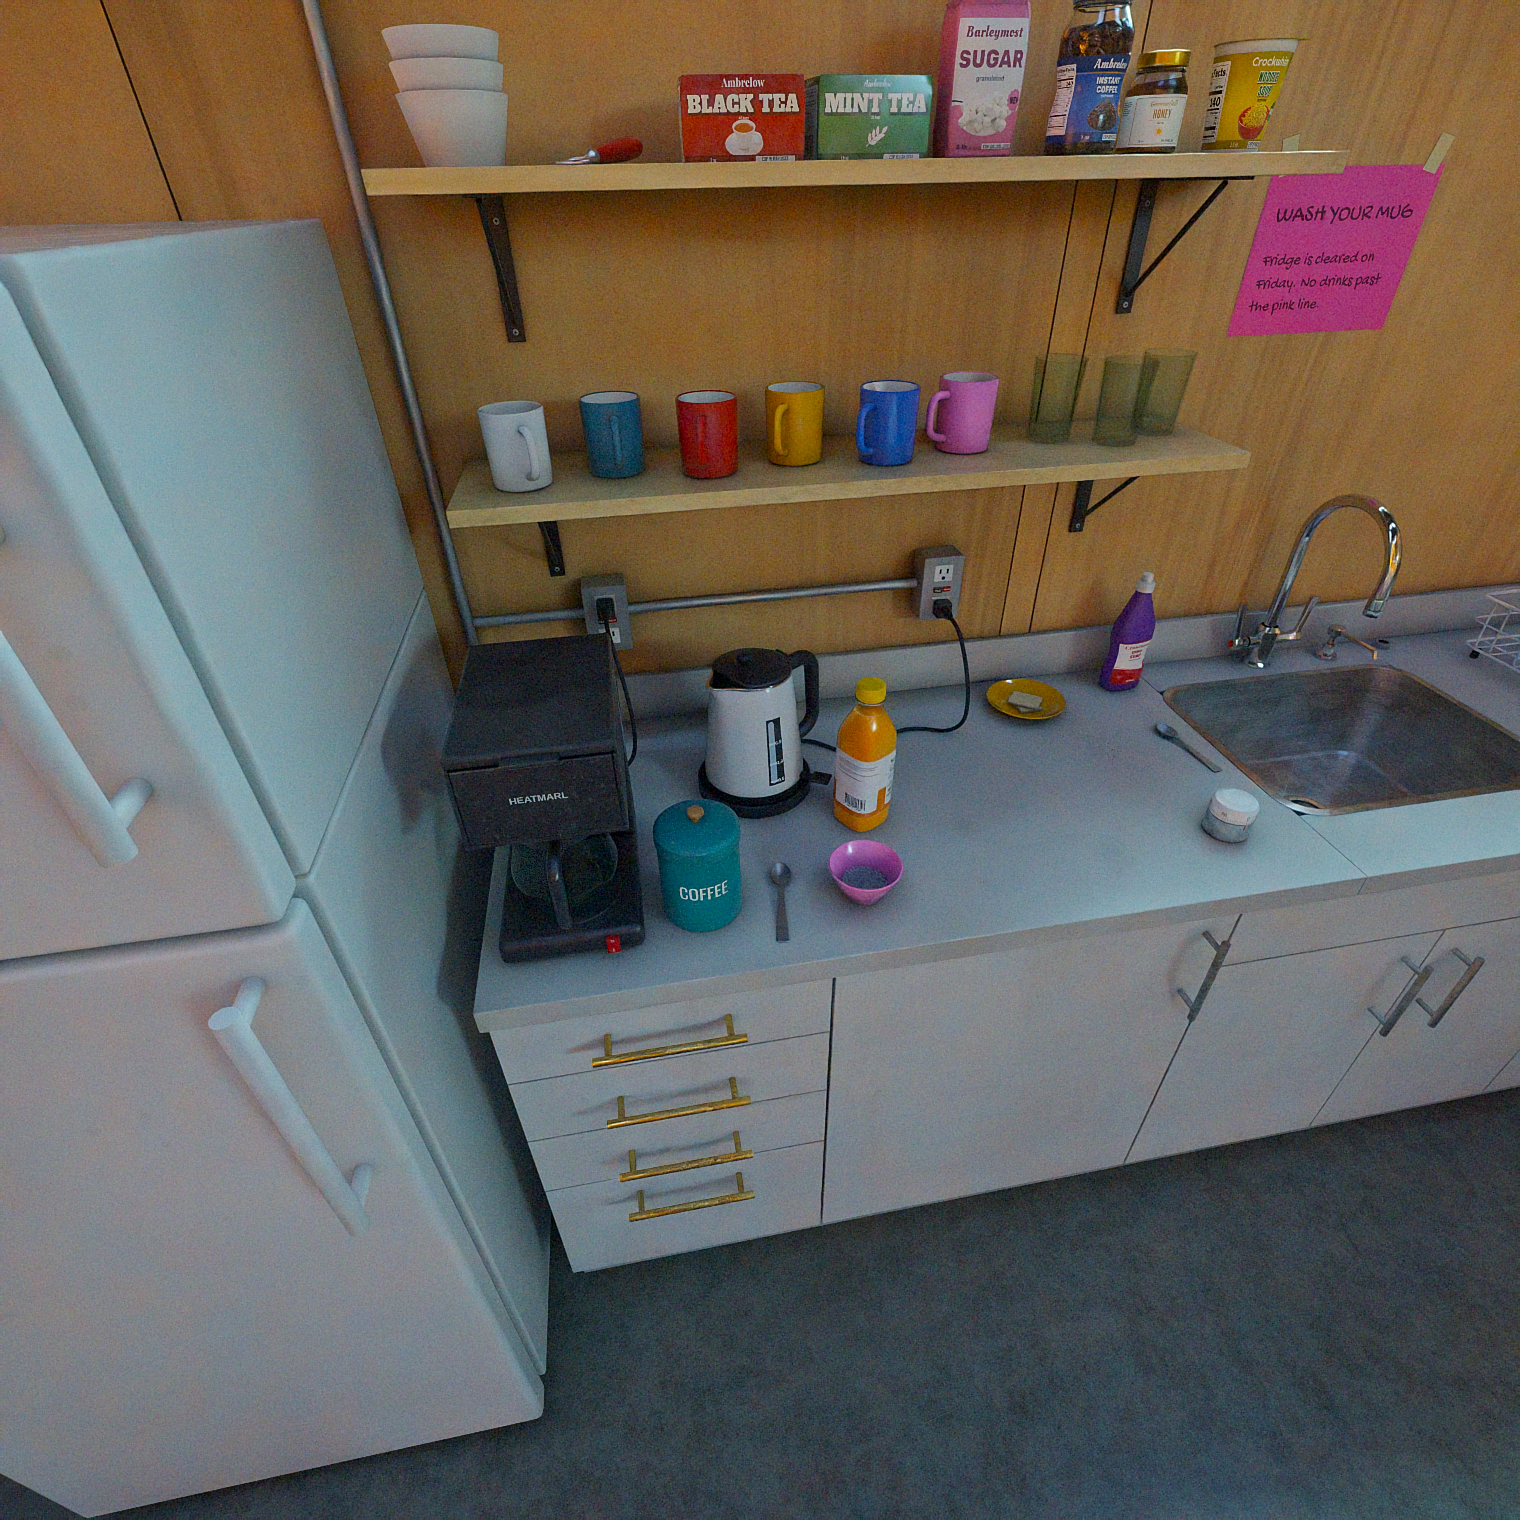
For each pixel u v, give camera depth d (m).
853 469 1.104
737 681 1.148
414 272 1.045
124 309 0.527
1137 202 1.146
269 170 0.963
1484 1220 1.603
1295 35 1.066
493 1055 1.286
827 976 1.030
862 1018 1.136
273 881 0.635
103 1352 0.971
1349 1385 1.389
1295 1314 1.477
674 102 0.993
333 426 0.894
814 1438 1.344
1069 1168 1.525
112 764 0.541
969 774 1.319
